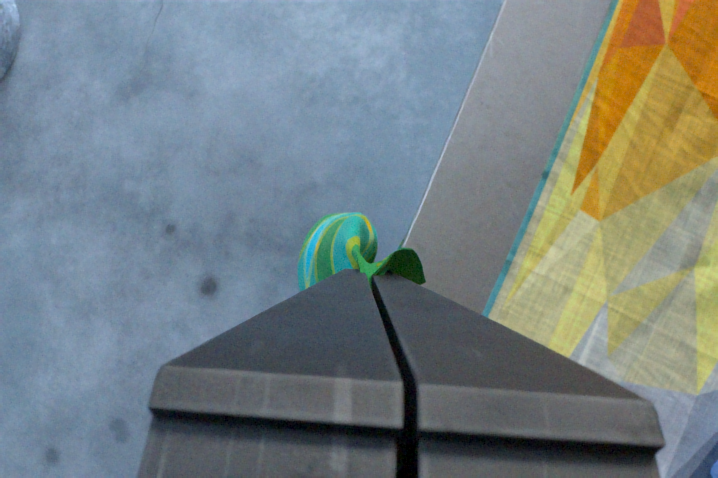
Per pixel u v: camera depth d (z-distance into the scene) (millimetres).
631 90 306
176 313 1343
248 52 1218
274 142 1235
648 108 305
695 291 313
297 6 1178
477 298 348
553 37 313
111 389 1409
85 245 1374
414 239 352
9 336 1461
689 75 296
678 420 326
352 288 106
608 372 333
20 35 1341
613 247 322
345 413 51
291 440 52
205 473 51
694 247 310
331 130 1203
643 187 313
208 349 61
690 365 320
